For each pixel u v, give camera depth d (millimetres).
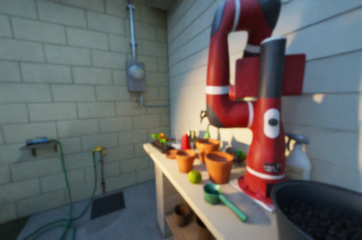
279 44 524
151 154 1115
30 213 1623
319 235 360
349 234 368
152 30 1957
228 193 628
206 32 1305
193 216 1243
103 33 1719
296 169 633
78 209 1666
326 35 630
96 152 1828
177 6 1722
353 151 590
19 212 1583
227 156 748
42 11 1480
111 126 1868
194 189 659
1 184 1497
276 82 543
